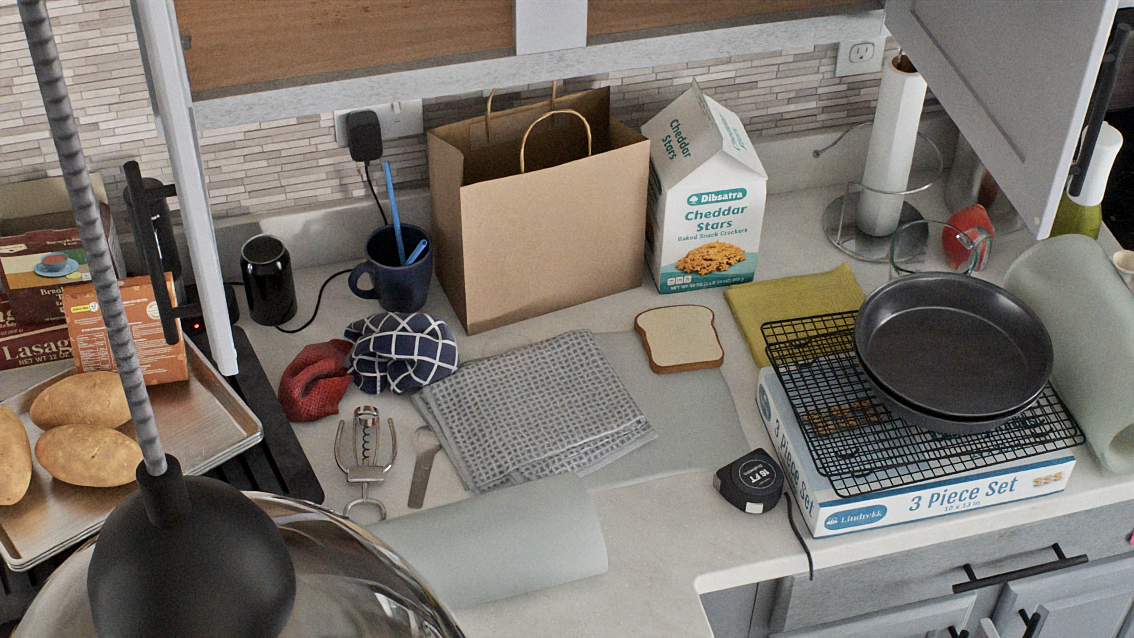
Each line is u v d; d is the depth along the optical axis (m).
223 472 1.766
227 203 1.974
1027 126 1.363
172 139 1.069
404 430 1.857
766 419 1.852
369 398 1.895
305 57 1.554
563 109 1.794
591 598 1.679
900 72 1.920
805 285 2.031
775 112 2.098
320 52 1.561
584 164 1.851
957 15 1.462
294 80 1.525
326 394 1.872
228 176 1.945
